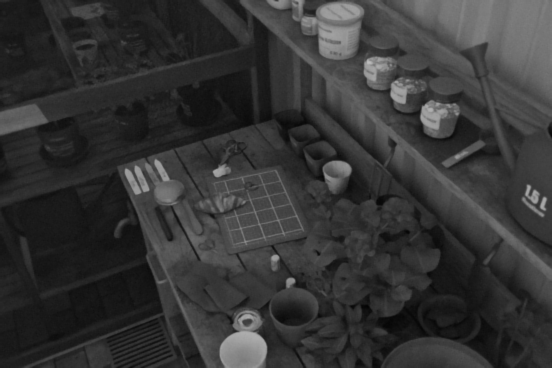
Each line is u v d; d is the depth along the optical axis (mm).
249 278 1366
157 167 1703
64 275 2009
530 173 821
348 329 1030
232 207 1538
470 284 1201
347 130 1810
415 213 1409
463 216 1405
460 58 1088
